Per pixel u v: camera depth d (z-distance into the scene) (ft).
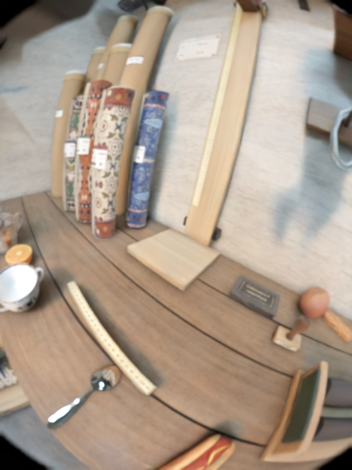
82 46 1.293
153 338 0.773
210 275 1.354
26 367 0.358
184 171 1.725
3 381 0.615
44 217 1.551
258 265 1.529
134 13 1.184
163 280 1.196
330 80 0.618
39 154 1.957
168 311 0.960
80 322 0.741
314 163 1.013
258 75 0.986
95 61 1.493
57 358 0.493
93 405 0.365
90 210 1.618
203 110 1.403
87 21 0.873
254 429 0.329
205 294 1.150
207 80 1.259
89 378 0.476
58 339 0.583
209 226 1.581
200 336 0.836
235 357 0.729
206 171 1.448
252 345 0.804
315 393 0.314
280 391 0.511
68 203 1.752
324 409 0.283
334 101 0.698
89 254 1.246
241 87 1.023
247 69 0.921
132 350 0.680
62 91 1.405
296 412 0.299
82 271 1.064
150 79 1.594
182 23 1.025
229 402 0.487
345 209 0.940
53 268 0.990
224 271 1.438
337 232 1.023
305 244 1.222
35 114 1.529
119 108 0.989
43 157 2.046
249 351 0.766
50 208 1.773
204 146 1.388
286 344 0.756
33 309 0.655
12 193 1.788
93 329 0.663
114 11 0.973
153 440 0.282
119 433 0.279
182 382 0.576
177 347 0.751
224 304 1.090
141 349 0.698
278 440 0.215
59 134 1.709
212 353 0.744
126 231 1.701
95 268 1.129
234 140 1.226
